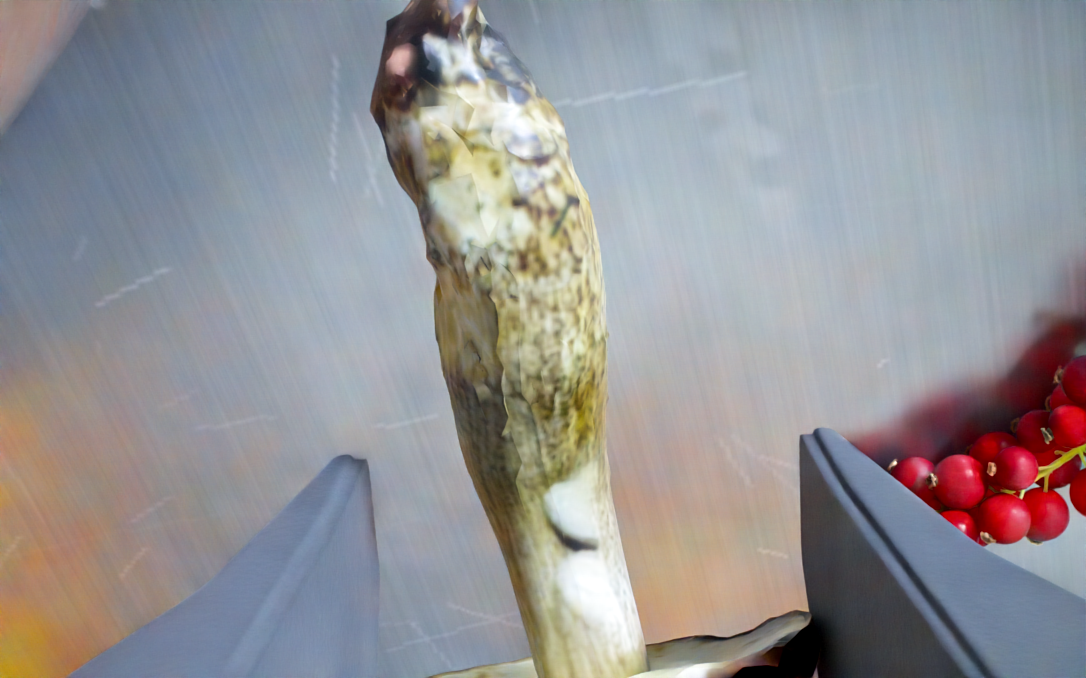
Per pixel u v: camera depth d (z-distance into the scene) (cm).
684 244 23.4
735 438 25.4
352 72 21.7
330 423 25.1
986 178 22.9
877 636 9.6
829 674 11.2
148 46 21.4
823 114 22.2
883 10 21.4
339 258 23.4
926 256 23.6
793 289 23.8
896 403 25.1
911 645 8.7
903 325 24.3
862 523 9.9
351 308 23.9
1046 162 22.7
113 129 22.1
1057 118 22.3
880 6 21.3
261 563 9.8
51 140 22.2
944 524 9.7
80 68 21.6
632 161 22.6
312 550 10.1
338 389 24.7
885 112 22.2
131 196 22.7
